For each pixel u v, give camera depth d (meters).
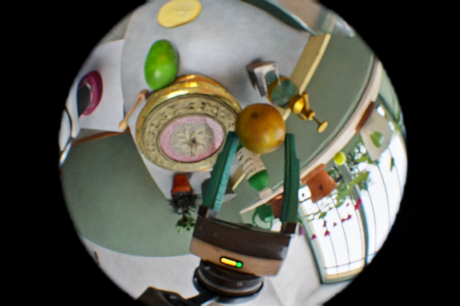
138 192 0.519
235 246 0.063
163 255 0.341
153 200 0.537
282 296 0.184
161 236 0.418
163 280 0.209
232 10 0.062
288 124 0.282
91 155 0.402
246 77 0.195
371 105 0.086
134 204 0.458
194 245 0.068
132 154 0.657
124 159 0.598
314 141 0.216
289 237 0.057
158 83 0.103
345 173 0.365
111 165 0.506
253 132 0.102
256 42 0.130
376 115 0.079
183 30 0.078
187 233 0.492
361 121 0.138
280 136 0.104
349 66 0.072
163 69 0.090
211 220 0.087
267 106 0.102
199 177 0.467
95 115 0.154
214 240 0.069
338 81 0.119
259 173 0.288
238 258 0.056
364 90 0.066
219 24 0.087
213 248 0.065
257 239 0.063
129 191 0.489
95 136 0.507
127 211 0.403
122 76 0.085
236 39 0.120
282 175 0.319
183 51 0.113
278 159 0.331
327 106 0.167
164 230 0.450
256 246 0.060
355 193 0.288
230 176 0.576
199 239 0.071
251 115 0.104
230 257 0.058
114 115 0.227
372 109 0.085
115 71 0.118
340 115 0.143
